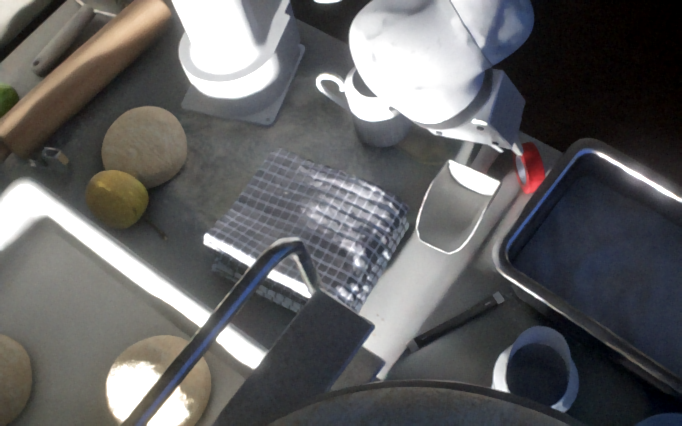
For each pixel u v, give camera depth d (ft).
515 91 1.884
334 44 3.018
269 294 2.430
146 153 2.702
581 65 6.293
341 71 2.945
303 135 2.820
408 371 2.331
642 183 2.215
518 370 2.263
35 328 2.572
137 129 2.746
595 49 6.356
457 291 2.437
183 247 2.656
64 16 3.330
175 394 2.230
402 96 1.544
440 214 2.537
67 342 2.529
